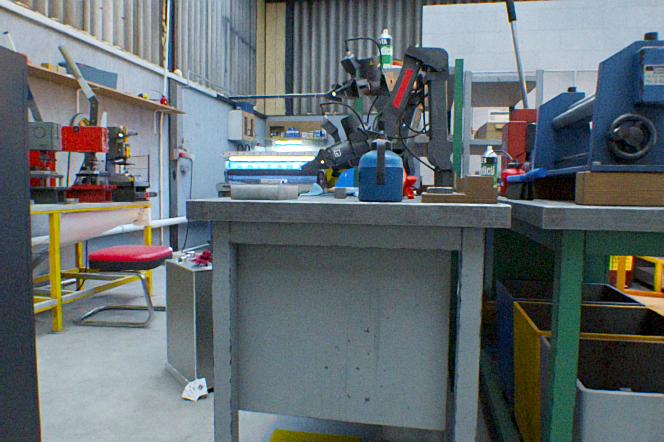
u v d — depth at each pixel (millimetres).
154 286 4214
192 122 6477
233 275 981
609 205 847
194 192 6591
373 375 967
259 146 8739
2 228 1044
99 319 3149
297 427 1368
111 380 2165
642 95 817
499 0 8496
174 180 5991
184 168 6187
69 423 1758
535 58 4634
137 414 1846
